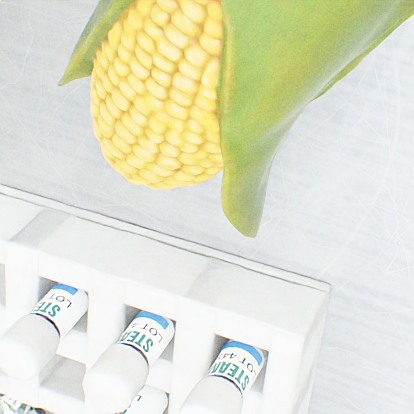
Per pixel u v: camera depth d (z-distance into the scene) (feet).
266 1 0.593
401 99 0.801
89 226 0.953
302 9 0.597
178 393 0.926
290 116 0.690
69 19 0.883
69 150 0.951
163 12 0.633
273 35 0.610
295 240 0.903
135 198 0.949
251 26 0.606
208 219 0.928
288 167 0.870
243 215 0.740
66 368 1.024
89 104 0.918
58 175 0.971
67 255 0.911
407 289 0.882
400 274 0.878
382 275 0.885
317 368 0.962
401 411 0.948
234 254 0.936
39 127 0.952
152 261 0.914
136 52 0.664
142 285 0.884
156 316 0.902
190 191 0.921
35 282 0.928
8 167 0.990
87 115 0.924
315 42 0.619
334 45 0.631
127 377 0.836
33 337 0.863
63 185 0.974
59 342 0.889
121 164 0.744
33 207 0.972
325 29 0.613
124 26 0.666
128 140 0.714
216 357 0.909
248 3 0.595
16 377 0.874
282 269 0.923
